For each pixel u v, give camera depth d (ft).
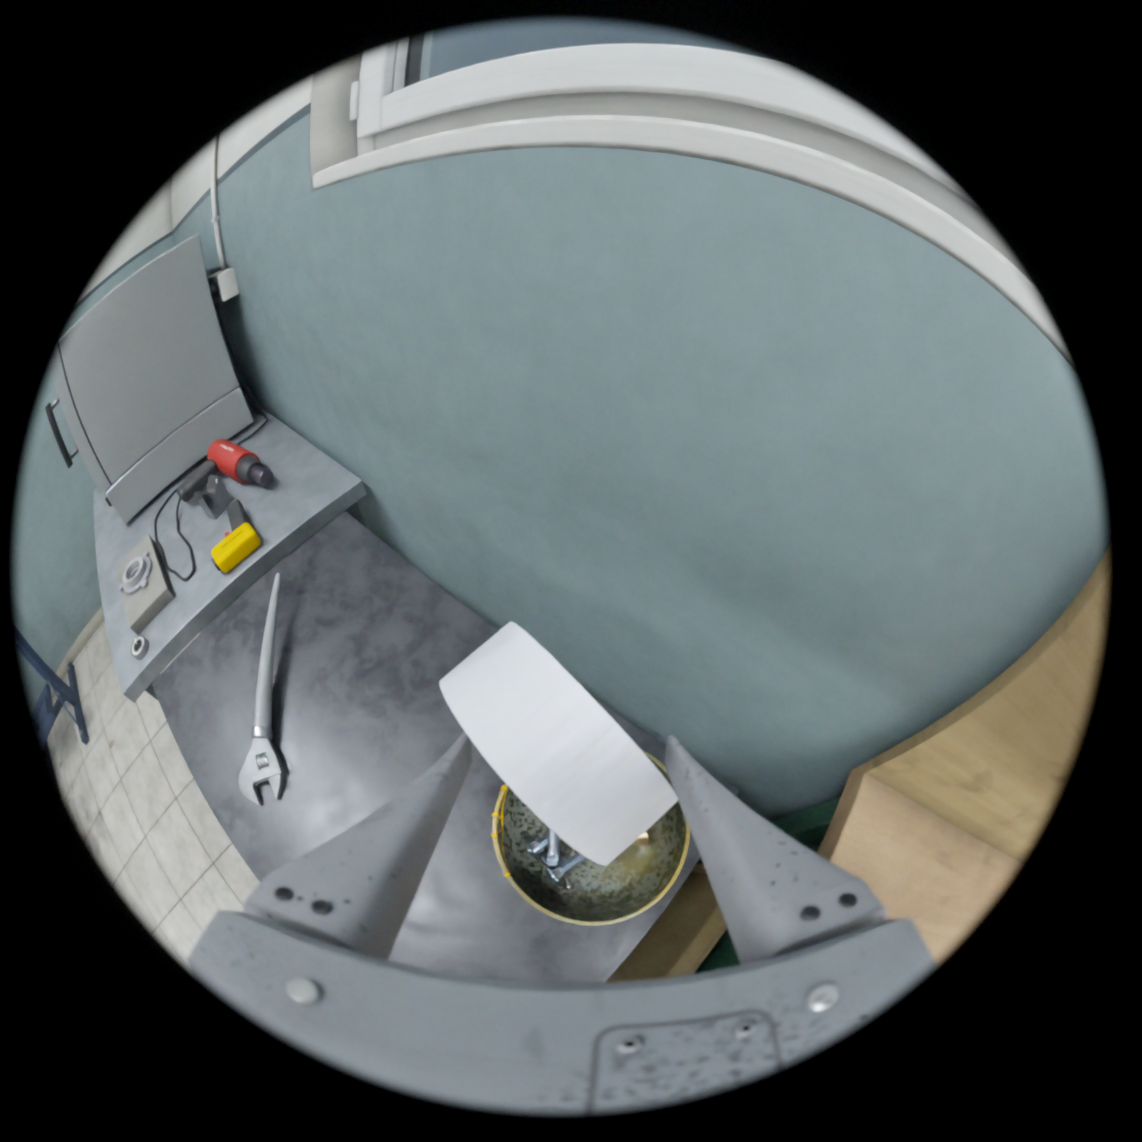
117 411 1.821
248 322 2.493
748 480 1.048
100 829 2.356
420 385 1.670
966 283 0.396
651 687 2.071
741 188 0.578
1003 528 0.611
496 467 1.713
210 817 3.195
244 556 2.156
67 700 3.128
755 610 1.315
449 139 0.802
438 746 1.320
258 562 2.200
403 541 2.998
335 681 1.435
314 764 1.235
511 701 0.477
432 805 0.356
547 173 0.771
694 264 0.765
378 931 0.201
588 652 2.252
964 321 0.454
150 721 3.720
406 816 0.321
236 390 2.735
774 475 0.988
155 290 1.581
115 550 2.182
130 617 1.743
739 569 1.256
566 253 0.920
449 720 1.378
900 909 0.853
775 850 0.261
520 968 0.883
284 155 1.066
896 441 0.721
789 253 0.624
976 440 0.575
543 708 0.465
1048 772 0.556
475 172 0.854
